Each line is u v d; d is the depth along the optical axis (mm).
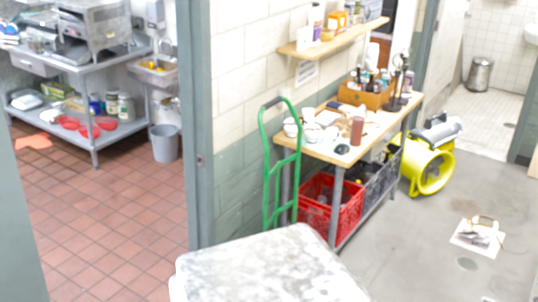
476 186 4068
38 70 3962
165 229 3472
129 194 3833
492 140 4793
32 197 3764
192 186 2467
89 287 2975
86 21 3598
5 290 1555
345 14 2834
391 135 3072
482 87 5826
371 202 3340
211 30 2128
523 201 3897
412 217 3674
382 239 3442
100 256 3214
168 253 3256
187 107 2264
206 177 2406
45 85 4809
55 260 3170
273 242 1910
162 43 4089
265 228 2526
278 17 2534
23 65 4067
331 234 2916
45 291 1716
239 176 2688
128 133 4287
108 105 4444
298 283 1723
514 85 5868
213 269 1772
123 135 4246
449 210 3764
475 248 3378
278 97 2416
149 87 4074
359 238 3444
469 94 5799
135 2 4109
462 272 3176
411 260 3262
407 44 4379
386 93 3236
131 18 4213
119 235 3402
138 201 3756
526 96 4137
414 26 4417
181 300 1733
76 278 3037
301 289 1698
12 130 4705
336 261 1836
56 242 3322
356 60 3552
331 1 2962
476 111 5381
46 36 3954
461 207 3801
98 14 3650
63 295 2914
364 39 3559
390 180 3581
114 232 3429
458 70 5953
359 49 3537
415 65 4585
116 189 3888
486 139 4808
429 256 3301
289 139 2804
